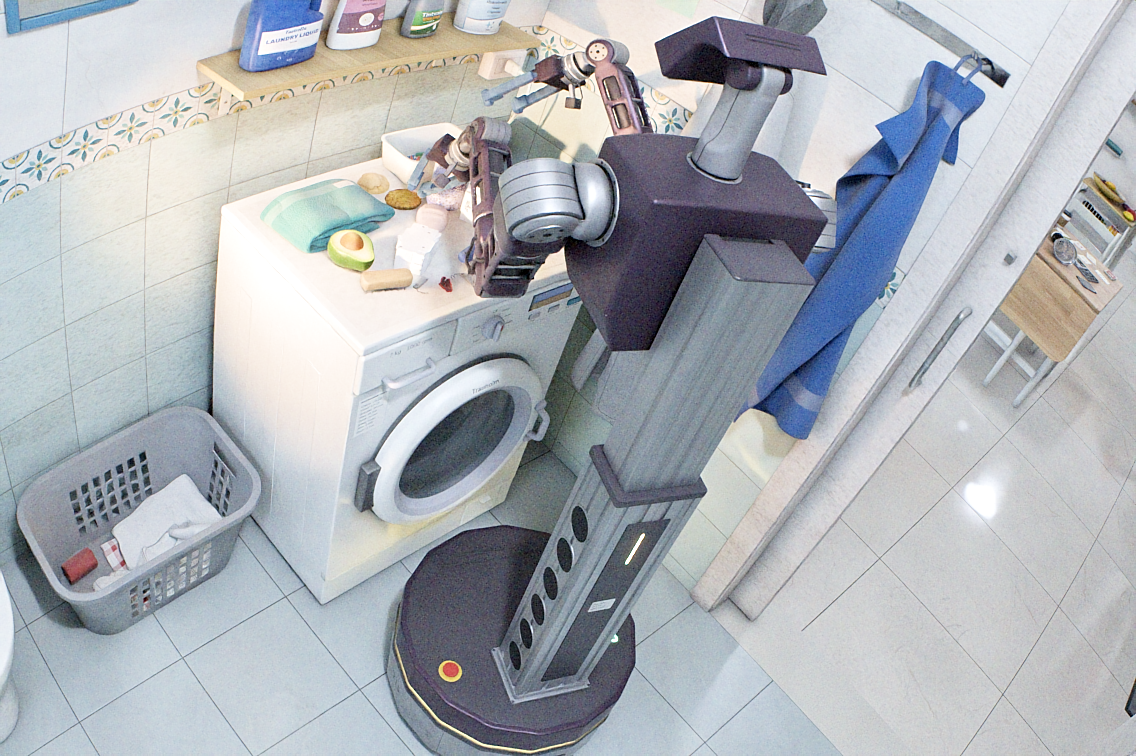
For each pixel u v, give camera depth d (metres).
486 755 1.988
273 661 2.098
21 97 1.062
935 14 1.187
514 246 1.171
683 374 1.198
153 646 2.026
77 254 1.495
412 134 1.820
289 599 2.193
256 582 2.191
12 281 1.402
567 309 1.910
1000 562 3.022
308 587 2.198
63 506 1.955
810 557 2.742
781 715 2.412
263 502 2.155
